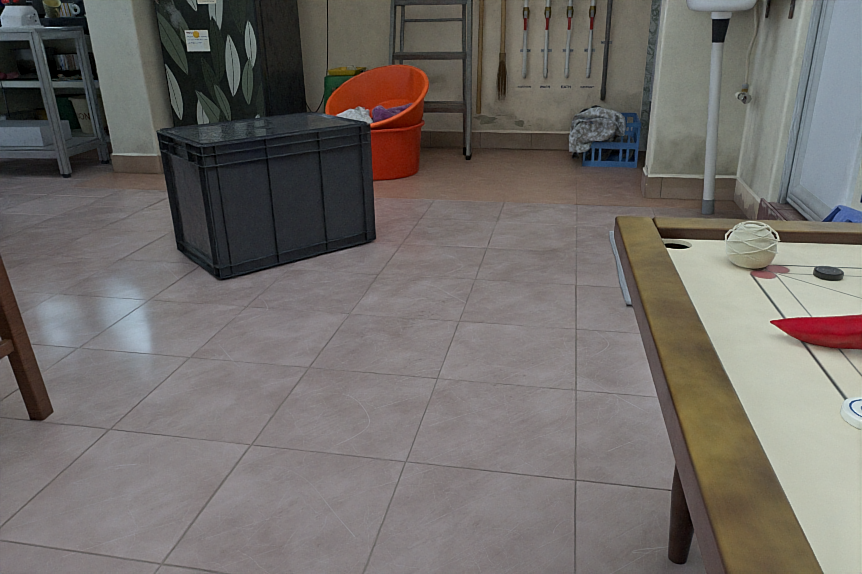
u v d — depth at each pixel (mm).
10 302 1285
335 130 2210
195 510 1126
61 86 3864
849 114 1892
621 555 1017
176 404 1435
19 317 1310
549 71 3846
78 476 1215
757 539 362
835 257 810
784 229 864
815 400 517
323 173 2228
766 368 565
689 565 996
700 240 878
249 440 1309
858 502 411
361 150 2288
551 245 2365
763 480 407
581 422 1347
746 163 2720
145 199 3064
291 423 1361
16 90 4321
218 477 1205
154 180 3419
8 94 4262
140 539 1065
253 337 1728
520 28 3790
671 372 529
